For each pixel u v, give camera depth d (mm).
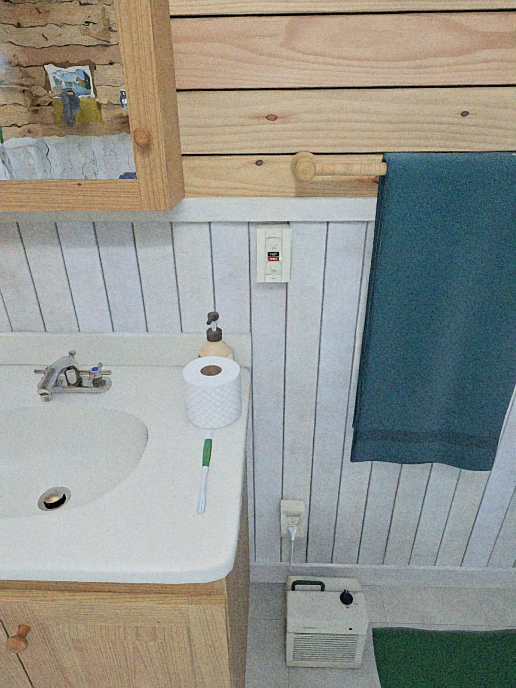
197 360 894
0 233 947
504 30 750
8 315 1042
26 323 1048
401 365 958
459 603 1395
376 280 859
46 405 938
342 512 1311
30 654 762
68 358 929
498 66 775
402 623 1343
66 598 692
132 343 1039
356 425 1040
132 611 692
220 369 872
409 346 933
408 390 983
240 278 976
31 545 633
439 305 878
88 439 968
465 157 769
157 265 969
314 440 1188
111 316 1034
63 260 973
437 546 1367
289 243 894
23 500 890
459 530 1330
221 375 843
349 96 804
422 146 839
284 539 1376
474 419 1003
